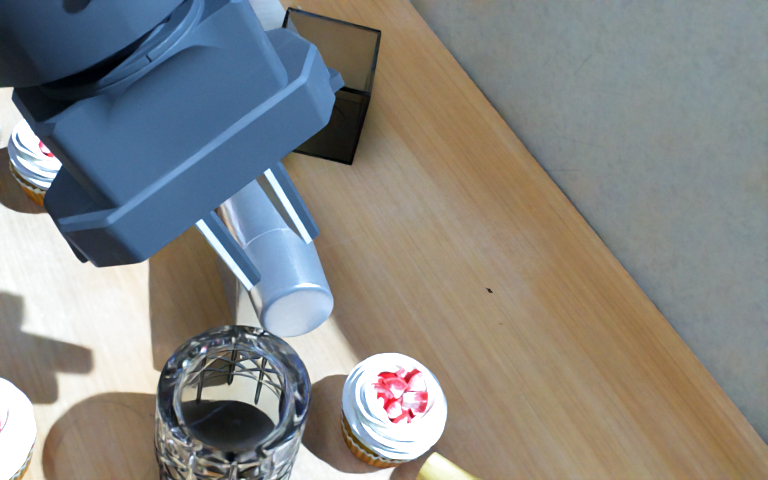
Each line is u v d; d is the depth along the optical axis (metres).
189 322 0.509
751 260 0.526
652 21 0.538
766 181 0.498
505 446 0.506
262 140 0.291
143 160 0.271
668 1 0.522
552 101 0.646
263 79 0.281
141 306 0.509
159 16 0.230
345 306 0.543
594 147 0.620
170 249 0.540
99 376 0.475
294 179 0.602
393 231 0.592
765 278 0.520
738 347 0.556
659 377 0.565
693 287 0.576
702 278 0.566
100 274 0.517
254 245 0.444
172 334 0.502
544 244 0.618
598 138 0.614
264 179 0.324
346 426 0.460
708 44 0.505
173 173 0.278
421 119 0.673
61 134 0.250
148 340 0.496
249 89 0.280
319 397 0.498
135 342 0.493
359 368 0.473
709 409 0.558
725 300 0.554
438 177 0.637
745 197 0.515
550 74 0.639
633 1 0.546
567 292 0.593
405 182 0.625
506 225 0.621
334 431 0.486
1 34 0.219
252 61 0.275
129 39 0.228
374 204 0.604
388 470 0.479
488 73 0.708
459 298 0.568
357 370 0.472
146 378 0.481
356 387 0.454
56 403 0.460
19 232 0.522
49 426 0.451
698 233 0.557
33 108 0.259
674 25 0.523
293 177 0.603
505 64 0.684
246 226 0.455
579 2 0.590
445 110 0.687
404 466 0.483
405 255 0.581
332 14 0.732
